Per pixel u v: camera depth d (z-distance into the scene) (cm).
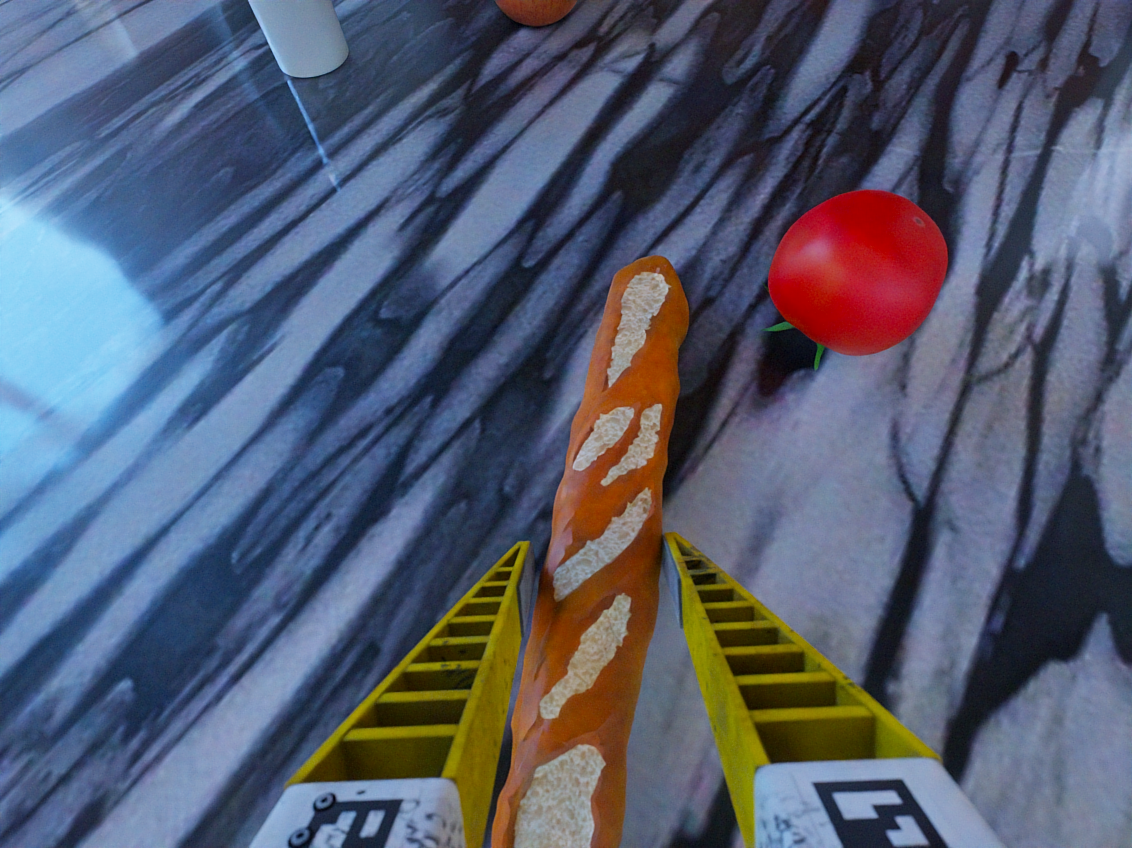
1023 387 24.7
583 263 29.2
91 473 25.1
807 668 12.5
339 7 41.7
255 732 20.0
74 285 30.3
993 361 25.3
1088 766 18.3
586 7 40.0
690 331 26.9
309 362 27.2
